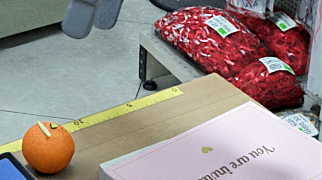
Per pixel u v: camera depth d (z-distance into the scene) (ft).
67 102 8.126
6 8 8.594
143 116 2.582
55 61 8.754
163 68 8.307
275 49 7.518
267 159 2.296
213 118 2.452
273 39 7.573
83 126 2.526
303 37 7.569
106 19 2.341
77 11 2.104
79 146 2.444
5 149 2.417
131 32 9.323
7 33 8.735
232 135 2.384
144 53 8.107
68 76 8.519
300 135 2.395
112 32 9.309
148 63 8.189
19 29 8.798
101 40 9.152
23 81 8.413
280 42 7.495
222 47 7.297
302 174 2.246
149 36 8.009
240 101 2.670
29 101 8.118
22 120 7.850
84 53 8.909
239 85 6.907
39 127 2.290
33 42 9.069
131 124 2.545
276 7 7.960
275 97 6.881
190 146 2.334
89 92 8.286
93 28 9.371
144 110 2.610
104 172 2.230
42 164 2.271
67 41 9.110
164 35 7.829
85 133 2.498
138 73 8.611
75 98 8.189
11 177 2.239
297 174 2.245
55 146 2.262
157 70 8.283
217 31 7.332
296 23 7.721
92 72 8.598
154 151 2.310
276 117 2.467
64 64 8.710
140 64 8.234
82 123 2.539
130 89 8.356
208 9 7.688
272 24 7.662
